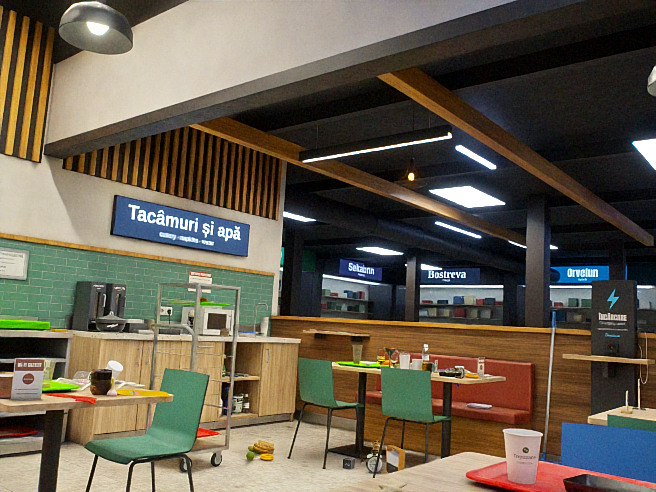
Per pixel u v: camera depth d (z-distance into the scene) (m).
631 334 4.582
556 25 2.515
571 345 4.968
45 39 5.153
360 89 5.545
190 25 3.996
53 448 2.454
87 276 5.383
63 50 5.158
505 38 2.654
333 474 4.340
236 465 4.441
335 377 6.462
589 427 1.938
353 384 6.302
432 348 5.776
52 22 5.197
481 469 1.392
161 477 3.986
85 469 4.067
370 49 2.968
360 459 4.883
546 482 1.371
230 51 3.686
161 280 5.995
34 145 5.026
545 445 4.801
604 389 4.651
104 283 5.202
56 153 5.054
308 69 3.223
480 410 4.951
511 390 5.156
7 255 4.848
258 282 7.039
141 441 2.952
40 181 5.087
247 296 6.895
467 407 5.044
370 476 4.342
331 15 3.183
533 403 5.101
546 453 4.978
